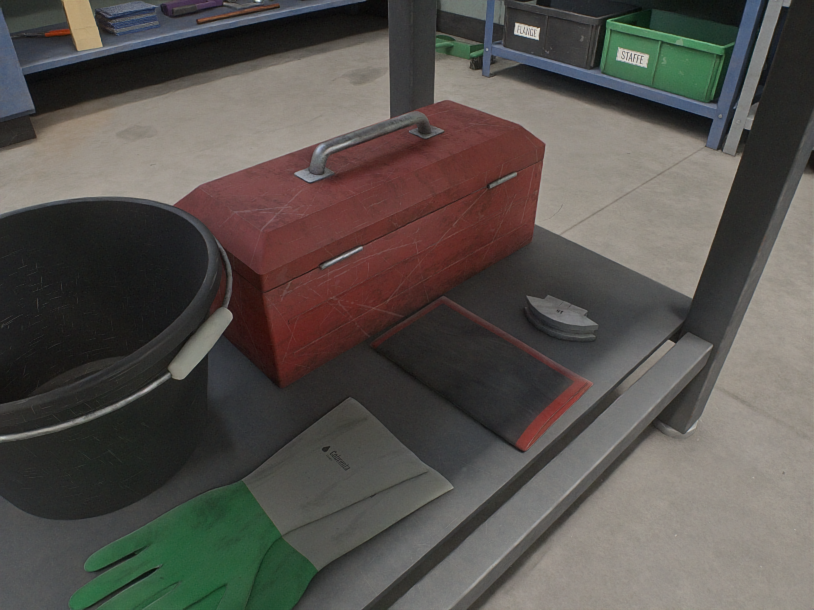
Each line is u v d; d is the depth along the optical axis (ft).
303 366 2.495
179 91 7.410
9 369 2.307
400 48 3.418
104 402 1.628
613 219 4.919
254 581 1.813
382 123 2.658
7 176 5.609
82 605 1.740
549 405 2.351
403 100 3.584
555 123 6.533
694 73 5.918
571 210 5.033
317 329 2.452
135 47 6.717
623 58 6.395
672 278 4.273
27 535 1.941
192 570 1.817
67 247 2.334
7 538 1.930
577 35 6.673
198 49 8.885
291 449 2.171
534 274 3.104
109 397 1.629
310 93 7.291
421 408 2.391
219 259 1.965
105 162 5.814
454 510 2.030
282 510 1.970
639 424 2.405
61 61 6.259
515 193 3.005
